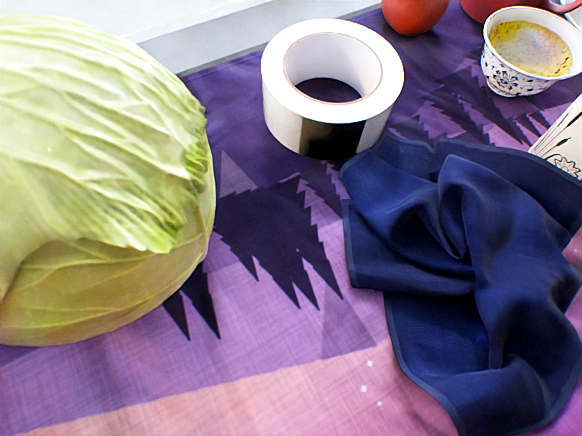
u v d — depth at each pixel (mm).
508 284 235
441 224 258
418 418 231
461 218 257
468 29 393
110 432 220
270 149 314
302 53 318
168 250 153
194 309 253
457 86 356
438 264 257
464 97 350
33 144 131
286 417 228
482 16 390
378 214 270
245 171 303
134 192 150
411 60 369
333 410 231
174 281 188
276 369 239
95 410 224
